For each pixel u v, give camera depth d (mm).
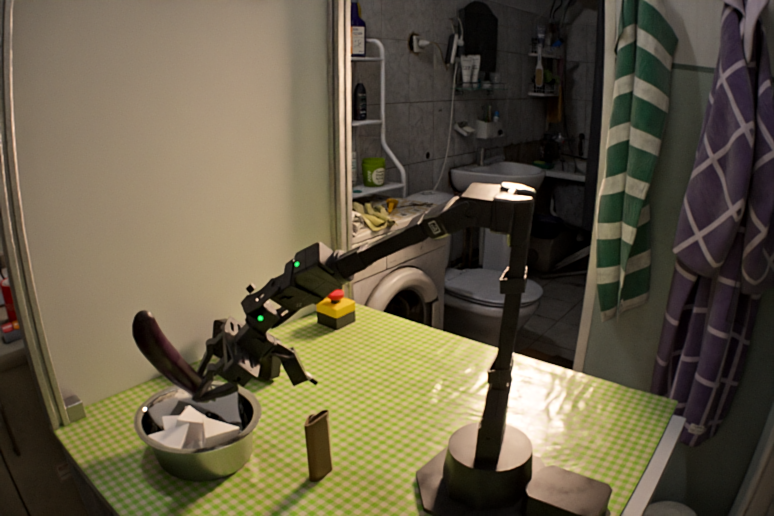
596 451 861
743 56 932
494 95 3284
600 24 3131
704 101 1106
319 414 813
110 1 847
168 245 1069
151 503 729
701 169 1054
